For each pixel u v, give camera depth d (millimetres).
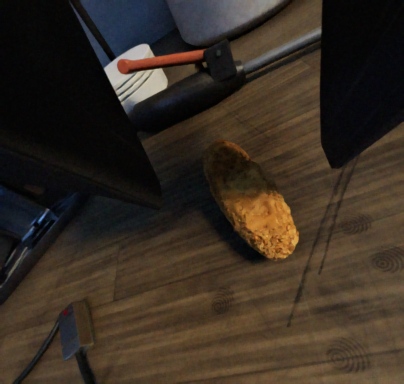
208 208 129
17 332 147
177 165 168
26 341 138
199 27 253
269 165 125
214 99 181
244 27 239
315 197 102
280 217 84
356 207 91
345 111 55
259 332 83
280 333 79
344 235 87
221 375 81
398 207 84
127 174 66
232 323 89
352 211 91
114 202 181
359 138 52
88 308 127
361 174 98
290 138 129
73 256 166
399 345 65
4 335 152
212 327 91
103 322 119
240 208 91
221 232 115
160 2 422
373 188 92
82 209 199
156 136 211
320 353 72
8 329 154
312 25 190
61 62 51
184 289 107
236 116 167
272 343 79
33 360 121
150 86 246
